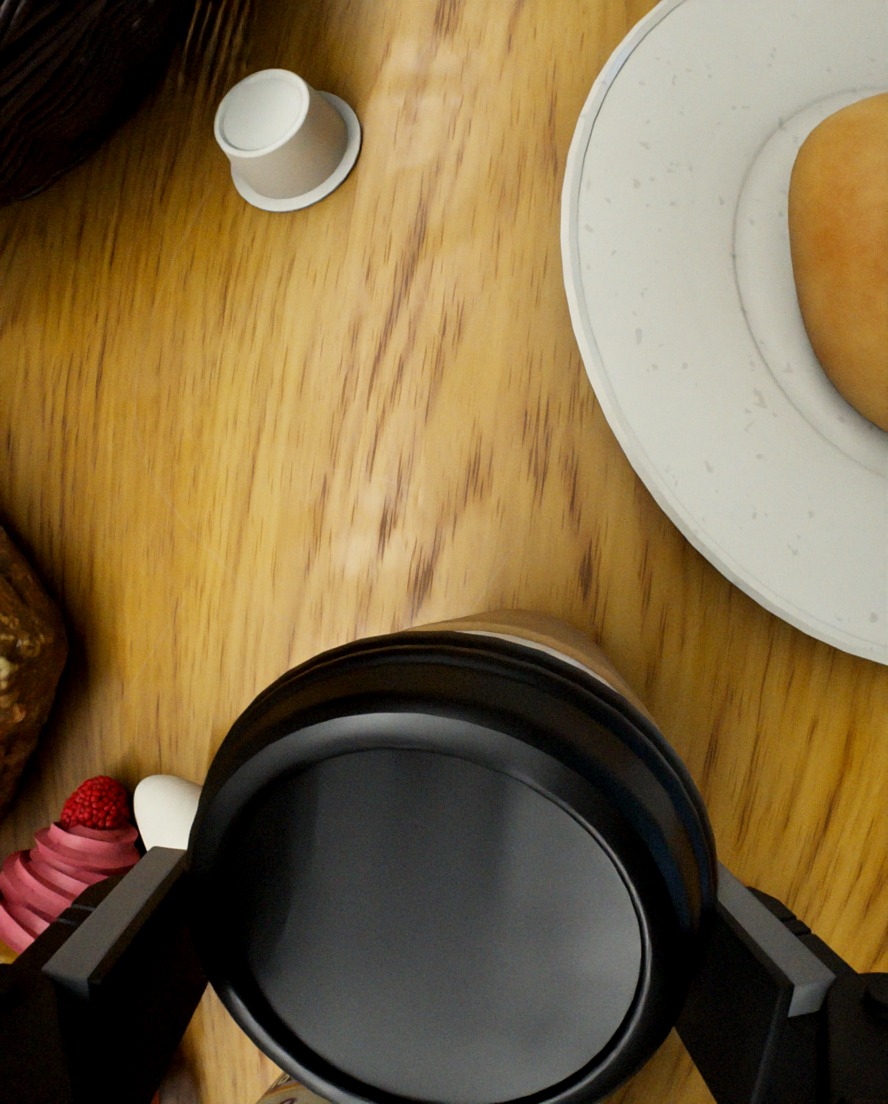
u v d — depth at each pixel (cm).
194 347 18.7
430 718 6.7
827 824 15.7
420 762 6.9
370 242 17.5
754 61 14.2
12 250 20.2
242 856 7.4
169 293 18.8
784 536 14.4
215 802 7.2
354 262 17.7
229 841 7.2
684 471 14.6
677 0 13.7
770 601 13.9
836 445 14.9
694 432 14.7
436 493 17.4
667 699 16.5
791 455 14.8
